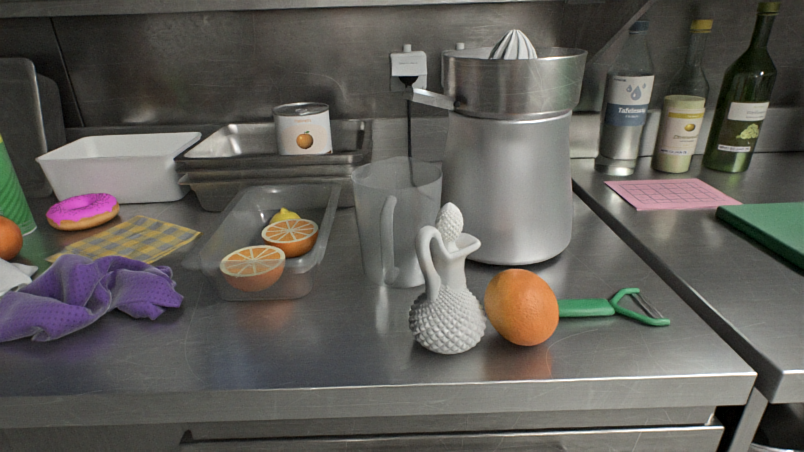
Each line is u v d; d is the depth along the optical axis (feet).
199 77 3.208
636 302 1.748
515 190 1.852
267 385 1.413
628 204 2.597
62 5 2.666
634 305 1.731
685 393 1.428
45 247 2.316
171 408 1.425
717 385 1.416
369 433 1.537
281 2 2.675
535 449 1.560
